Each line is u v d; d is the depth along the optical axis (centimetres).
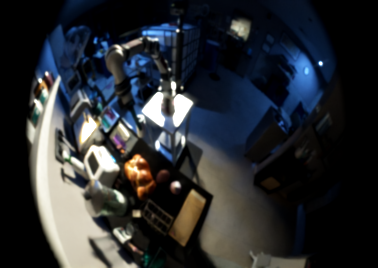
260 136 120.3
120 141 55.1
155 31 123.9
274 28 156.4
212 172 147.7
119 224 34.6
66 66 39.8
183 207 44.9
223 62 342.3
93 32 182.8
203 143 169.4
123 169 48.7
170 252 33.6
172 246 35.2
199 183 138.0
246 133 193.6
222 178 144.6
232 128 193.9
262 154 134.6
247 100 254.3
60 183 13.3
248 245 94.6
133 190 44.8
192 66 217.5
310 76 126.3
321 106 27.3
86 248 10.3
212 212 120.2
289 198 110.9
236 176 147.8
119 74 22.7
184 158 152.3
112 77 242.0
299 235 72.5
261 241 94.4
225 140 177.9
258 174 139.5
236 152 168.9
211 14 256.9
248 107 238.8
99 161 35.1
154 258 22.0
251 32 223.7
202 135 176.6
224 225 111.9
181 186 49.9
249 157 156.2
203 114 200.4
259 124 135.7
